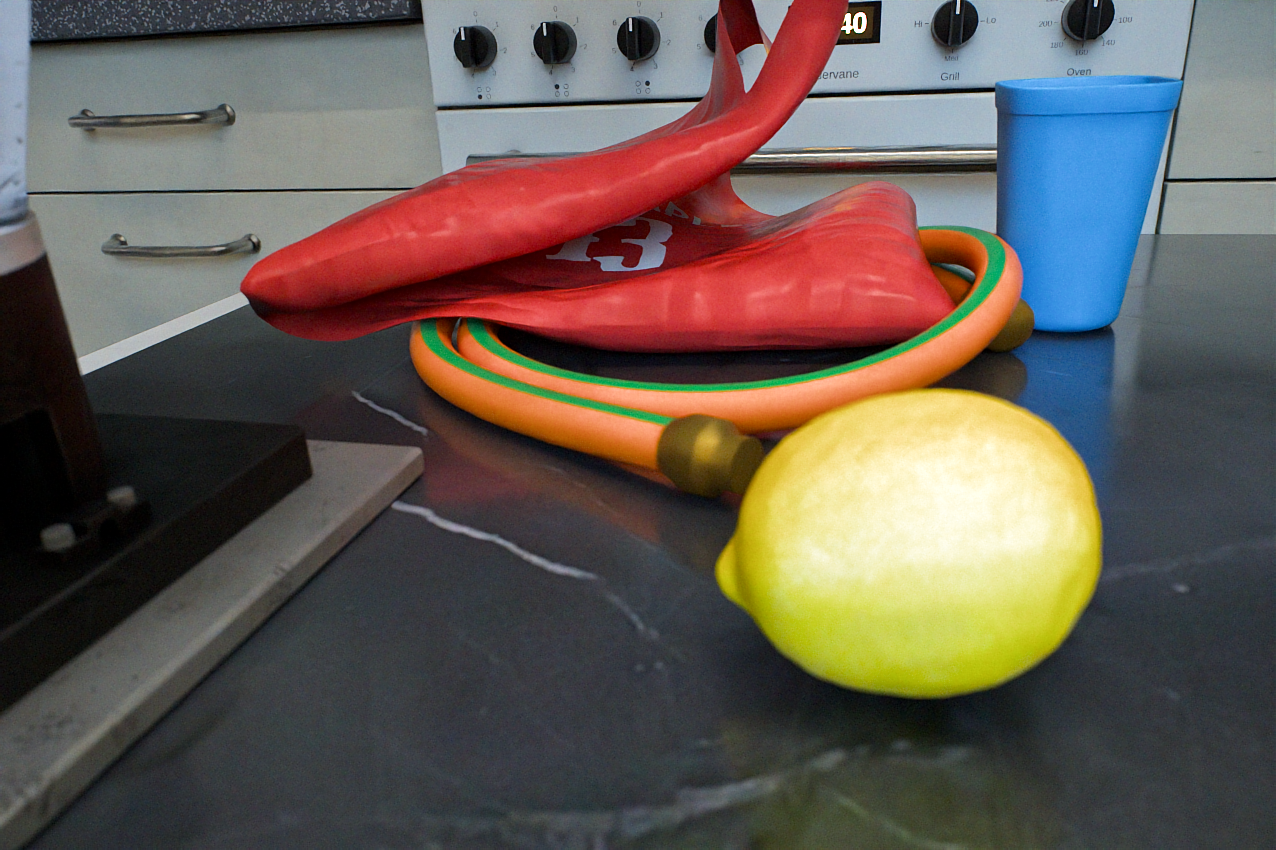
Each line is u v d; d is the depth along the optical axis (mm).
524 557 251
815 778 173
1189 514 256
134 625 213
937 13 691
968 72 718
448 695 200
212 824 169
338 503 265
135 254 944
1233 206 731
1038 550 159
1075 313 395
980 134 727
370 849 162
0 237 207
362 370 404
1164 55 683
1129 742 177
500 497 285
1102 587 225
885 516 163
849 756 177
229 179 937
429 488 293
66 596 198
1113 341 392
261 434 275
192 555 234
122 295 1022
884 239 387
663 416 284
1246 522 250
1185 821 159
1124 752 175
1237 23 686
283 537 248
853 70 737
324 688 204
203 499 237
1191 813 161
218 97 906
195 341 457
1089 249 383
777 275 381
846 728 184
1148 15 676
